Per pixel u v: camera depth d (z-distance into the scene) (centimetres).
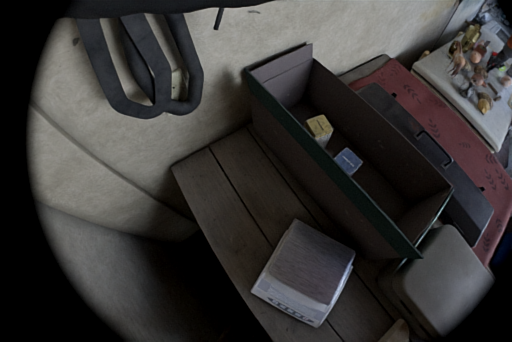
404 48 115.2
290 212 61.7
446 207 57.7
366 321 47.2
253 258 54.9
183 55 36.7
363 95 73.1
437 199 48.1
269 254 55.7
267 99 49.4
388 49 102.5
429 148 64.1
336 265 48.0
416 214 52.5
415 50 130.4
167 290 78.8
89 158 41.3
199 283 120.5
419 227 43.6
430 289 39.8
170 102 40.7
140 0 9.6
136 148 52.5
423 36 119.8
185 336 64.5
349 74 91.5
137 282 62.4
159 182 70.5
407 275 41.8
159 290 72.8
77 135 37.5
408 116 70.0
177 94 47.7
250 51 52.8
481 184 68.2
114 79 29.5
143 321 50.0
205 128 65.0
